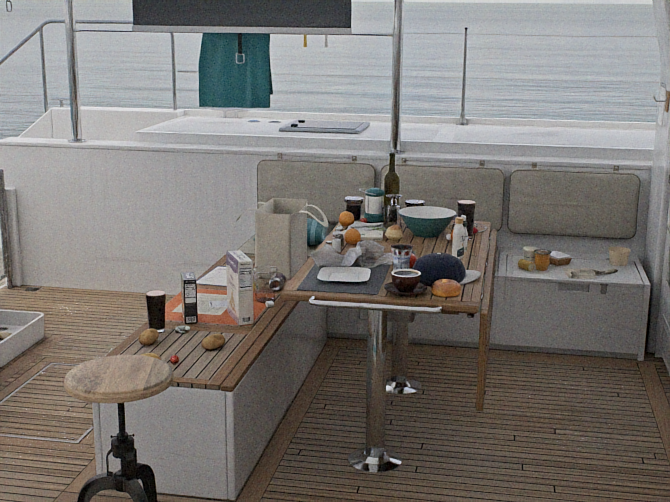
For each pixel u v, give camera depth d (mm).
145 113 6482
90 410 4145
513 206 5206
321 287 3396
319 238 5006
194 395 3329
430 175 5253
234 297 3929
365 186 5339
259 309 4112
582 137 5630
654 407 4223
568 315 4784
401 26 5192
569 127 6088
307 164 5371
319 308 4759
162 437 3394
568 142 5424
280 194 5434
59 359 4728
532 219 5194
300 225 4746
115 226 5740
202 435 3362
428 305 3243
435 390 4388
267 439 3833
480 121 6192
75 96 5639
